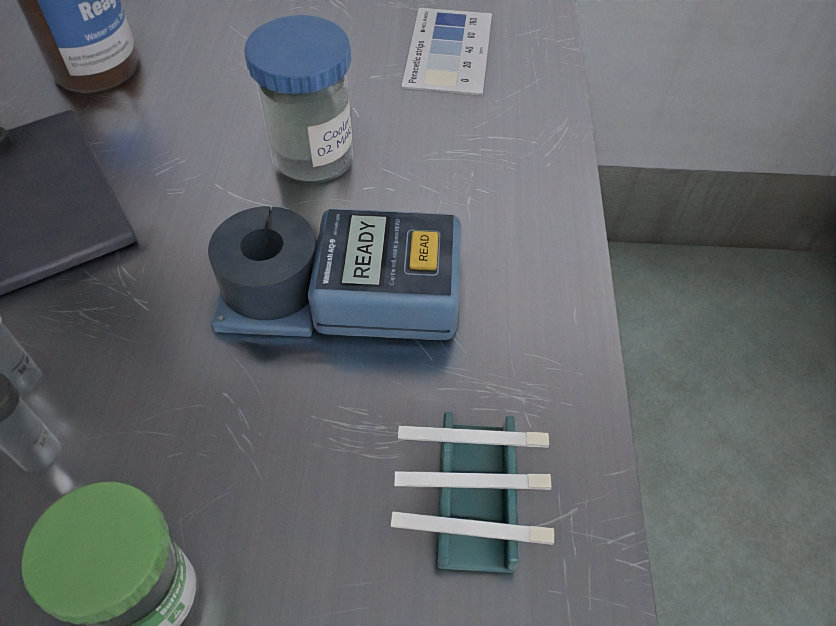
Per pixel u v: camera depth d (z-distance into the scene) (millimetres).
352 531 424
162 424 463
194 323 509
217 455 451
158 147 615
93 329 505
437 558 415
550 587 406
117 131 627
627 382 1527
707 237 1727
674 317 1627
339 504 433
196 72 676
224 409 470
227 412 468
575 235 562
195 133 626
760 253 1741
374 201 581
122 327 507
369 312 473
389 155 613
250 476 443
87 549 325
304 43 523
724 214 1662
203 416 467
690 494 1383
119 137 622
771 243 1731
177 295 524
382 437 459
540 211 576
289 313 500
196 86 664
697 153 1525
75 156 590
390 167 604
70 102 649
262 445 455
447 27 719
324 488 439
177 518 427
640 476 1404
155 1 745
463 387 481
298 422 465
